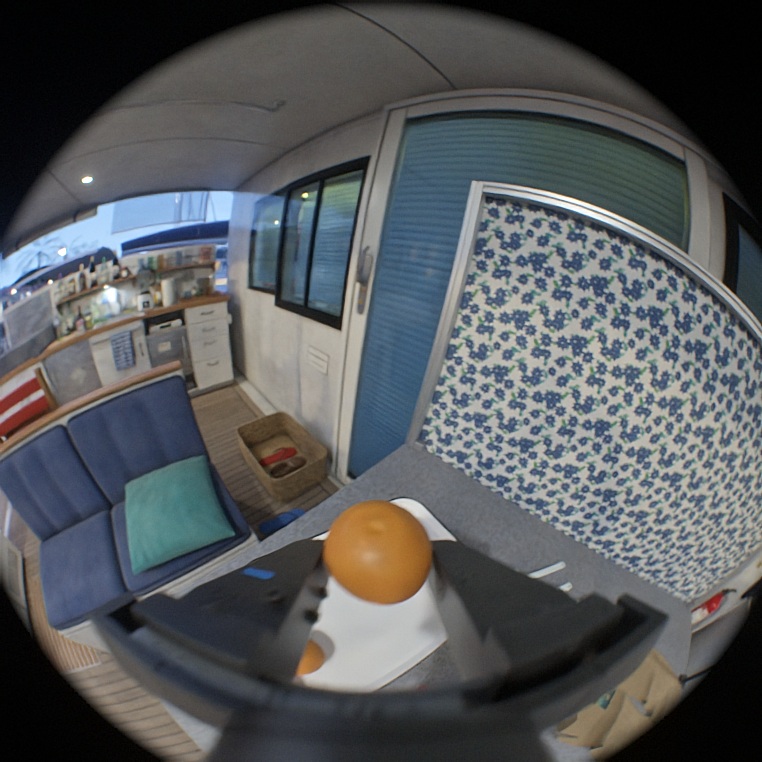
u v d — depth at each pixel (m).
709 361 0.163
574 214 0.267
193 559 0.506
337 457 1.387
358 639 0.194
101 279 0.839
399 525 0.086
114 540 0.401
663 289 0.207
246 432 1.465
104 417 0.457
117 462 0.519
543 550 0.475
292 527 0.463
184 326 1.489
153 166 0.441
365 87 0.293
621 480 0.383
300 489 1.311
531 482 0.559
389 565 0.075
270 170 1.020
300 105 0.381
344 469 1.374
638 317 0.273
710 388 0.173
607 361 0.353
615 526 0.405
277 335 1.551
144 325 1.236
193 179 0.899
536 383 0.479
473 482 0.668
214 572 0.324
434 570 0.087
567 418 0.452
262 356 1.843
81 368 0.821
